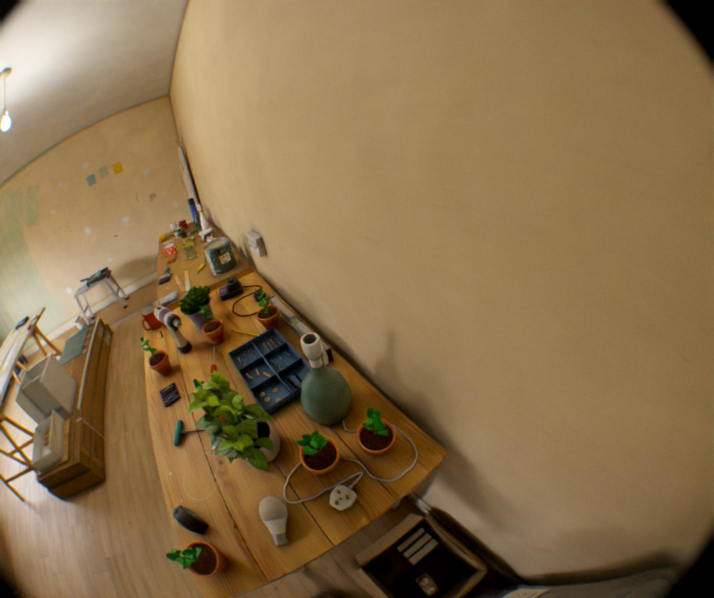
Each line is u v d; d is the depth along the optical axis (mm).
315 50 335
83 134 1791
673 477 88
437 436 580
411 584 607
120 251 2800
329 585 687
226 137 939
